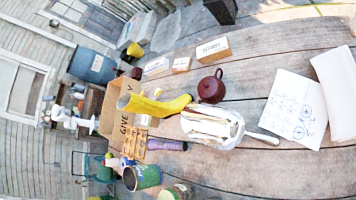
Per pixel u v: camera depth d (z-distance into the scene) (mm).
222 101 431
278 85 301
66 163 1729
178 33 1975
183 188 362
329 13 580
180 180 438
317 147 199
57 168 1559
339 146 167
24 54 1159
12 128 983
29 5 995
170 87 593
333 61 172
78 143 2000
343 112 138
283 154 263
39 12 1215
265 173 278
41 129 1448
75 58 1572
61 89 1764
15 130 1026
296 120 252
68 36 1845
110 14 2613
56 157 1594
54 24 1539
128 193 1798
